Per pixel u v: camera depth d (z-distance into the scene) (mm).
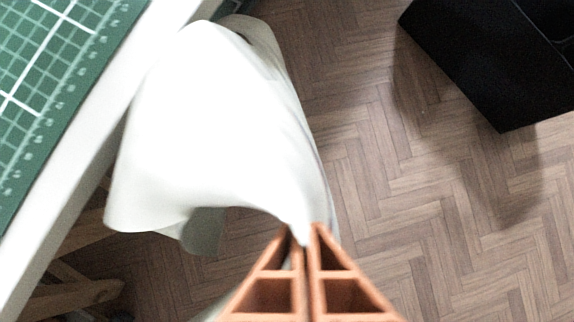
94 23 199
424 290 951
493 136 1025
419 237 968
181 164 119
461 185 997
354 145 983
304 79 993
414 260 959
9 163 185
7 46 193
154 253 902
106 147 201
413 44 1037
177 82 146
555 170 1031
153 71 157
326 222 184
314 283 88
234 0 985
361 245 951
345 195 964
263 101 143
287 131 138
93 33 198
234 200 106
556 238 1005
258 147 117
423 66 1031
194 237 205
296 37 1007
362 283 89
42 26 196
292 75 992
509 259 983
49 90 192
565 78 726
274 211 99
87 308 772
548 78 762
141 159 132
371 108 1000
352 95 1000
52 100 191
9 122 188
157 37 204
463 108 1026
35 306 436
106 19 200
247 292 86
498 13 752
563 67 713
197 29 163
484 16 788
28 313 425
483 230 987
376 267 947
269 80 226
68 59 195
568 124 1055
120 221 147
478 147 1016
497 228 991
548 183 1023
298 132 162
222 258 916
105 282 754
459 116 1022
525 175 1019
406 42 1035
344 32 1022
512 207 1003
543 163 1030
